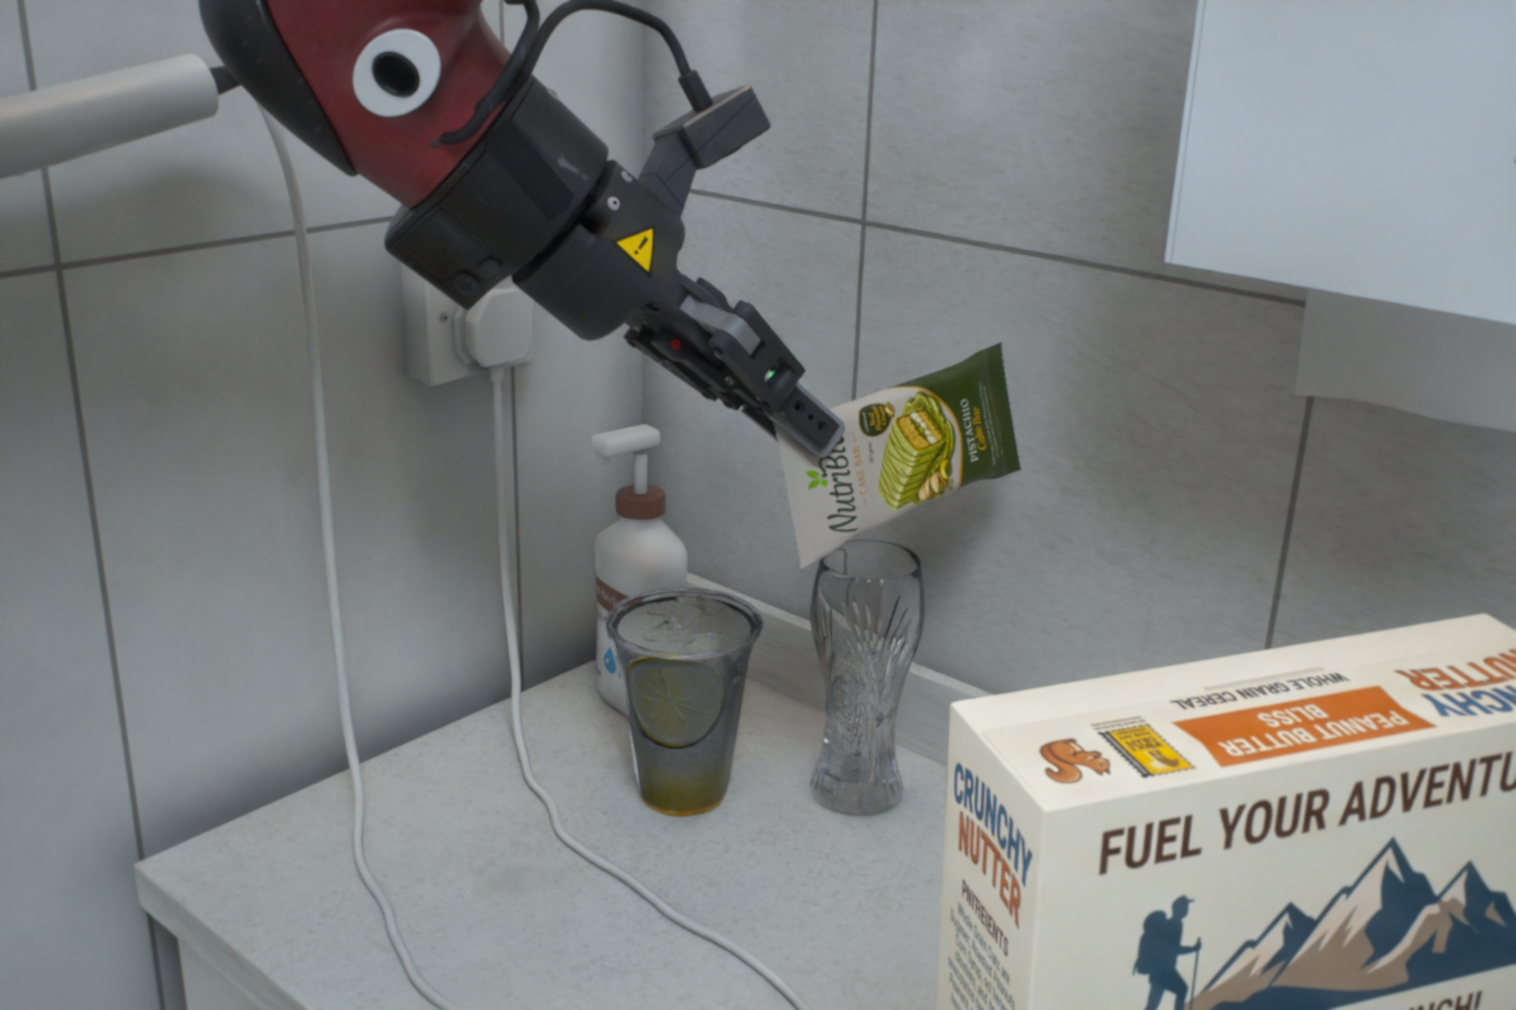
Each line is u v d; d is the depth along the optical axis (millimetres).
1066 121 843
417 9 599
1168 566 872
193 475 870
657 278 687
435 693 1057
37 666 829
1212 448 834
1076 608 922
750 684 1112
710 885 880
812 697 1080
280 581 935
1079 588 917
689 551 1146
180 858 890
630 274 682
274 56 612
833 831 935
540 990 790
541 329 1042
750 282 1033
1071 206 854
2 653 812
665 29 703
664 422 1127
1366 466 779
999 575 955
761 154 997
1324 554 806
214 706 922
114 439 828
